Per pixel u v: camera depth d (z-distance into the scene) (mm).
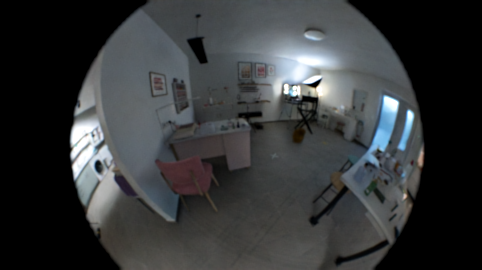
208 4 332
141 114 638
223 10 512
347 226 632
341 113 2579
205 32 1008
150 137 796
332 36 673
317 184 1334
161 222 813
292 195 1243
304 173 1570
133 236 431
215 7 420
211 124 1234
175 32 698
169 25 461
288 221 938
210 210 1096
